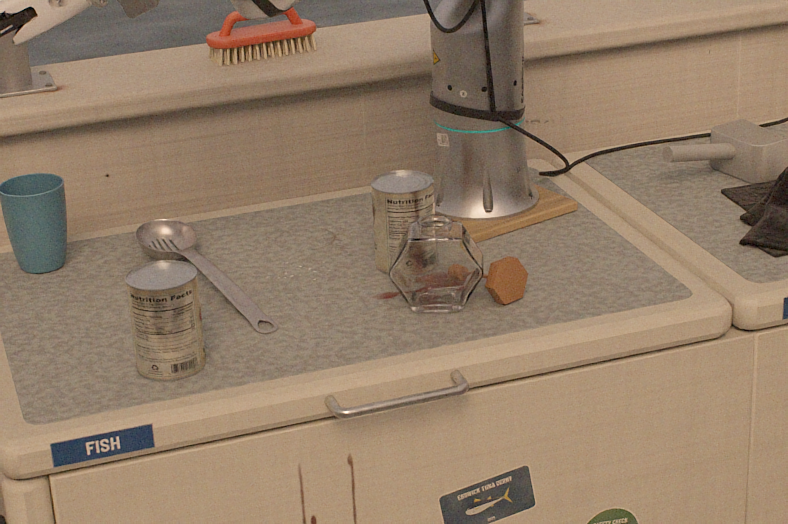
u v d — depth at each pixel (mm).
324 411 1801
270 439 1796
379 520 1884
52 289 2060
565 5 2612
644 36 2513
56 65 2431
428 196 2017
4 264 2143
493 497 1924
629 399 1937
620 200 2252
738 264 2029
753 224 2130
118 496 1761
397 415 1839
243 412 1768
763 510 2072
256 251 2142
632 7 2581
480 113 2120
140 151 2348
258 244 2164
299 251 2135
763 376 1990
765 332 1967
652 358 1925
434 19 1912
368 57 2391
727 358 1962
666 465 1993
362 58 2387
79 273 2103
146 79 2341
